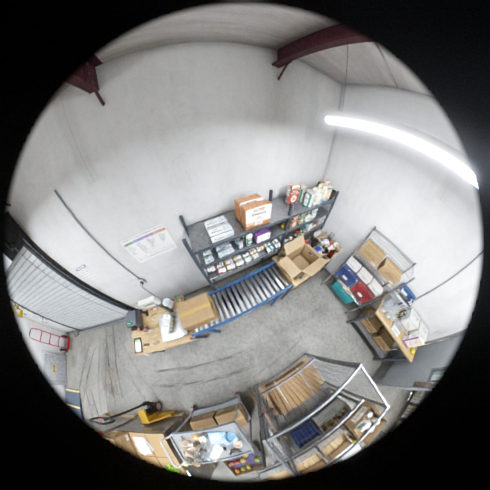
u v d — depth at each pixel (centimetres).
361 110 67.9
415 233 70.5
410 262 80.4
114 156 52.5
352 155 117.3
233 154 101.2
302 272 148.6
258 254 162.6
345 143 116.7
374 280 129.5
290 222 152.3
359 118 33.7
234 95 61.2
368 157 97.9
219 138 85.3
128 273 127.1
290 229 157.6
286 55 32.1
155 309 142.3
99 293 112.9
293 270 144.5
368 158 98.6
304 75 53.9
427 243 55.8
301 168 148.4
